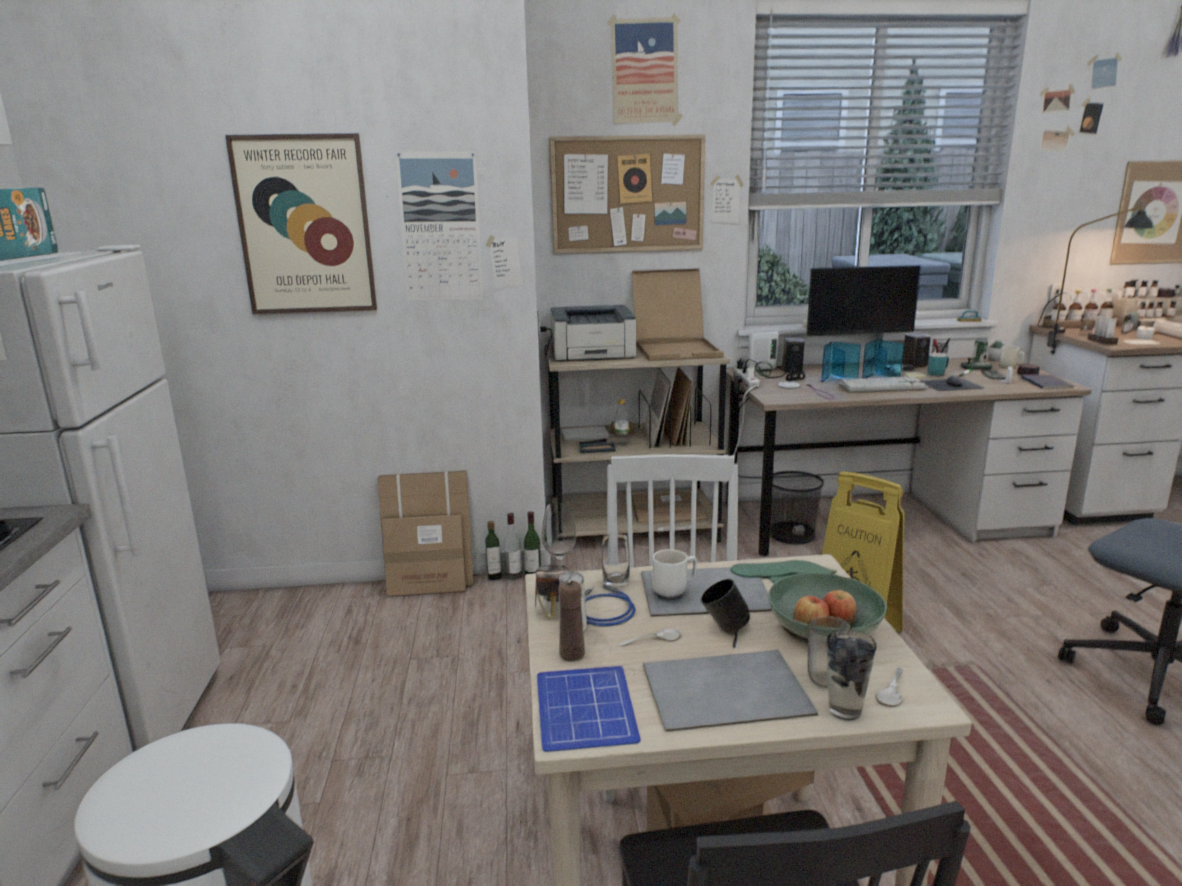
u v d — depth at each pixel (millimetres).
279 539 3535
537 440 3521
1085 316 4206
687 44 3691
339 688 2879
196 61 2932
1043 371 3993
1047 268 4212
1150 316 4127
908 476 4488
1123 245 4205
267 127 3024
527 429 3501
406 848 2194
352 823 2282
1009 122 4002
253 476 3435
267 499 3473
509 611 3362
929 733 1499
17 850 1822
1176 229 4208
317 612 3380
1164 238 4217
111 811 1385
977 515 3844
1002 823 2236
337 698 2825
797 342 3996
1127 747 2525
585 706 1561
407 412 3420
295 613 3375
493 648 3104
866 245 4178
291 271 3185
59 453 2111
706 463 2491
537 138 3746
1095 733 2588
